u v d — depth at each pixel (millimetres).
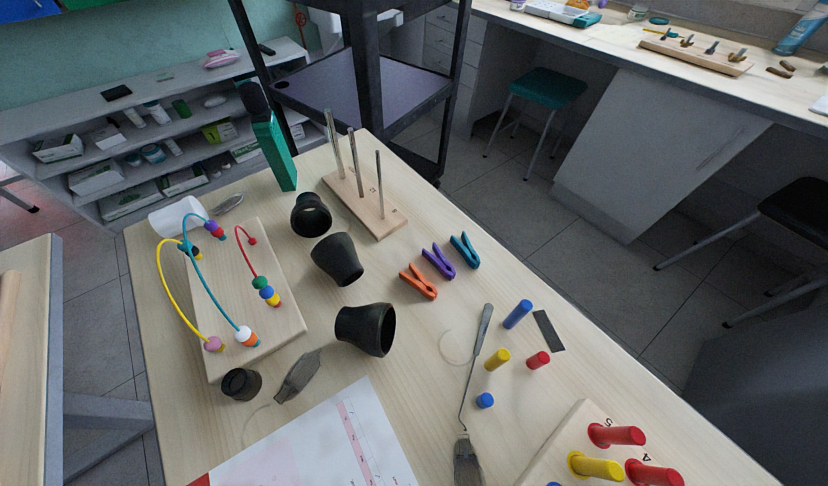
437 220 650
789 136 1157
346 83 1204
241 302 518
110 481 963
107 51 1312
